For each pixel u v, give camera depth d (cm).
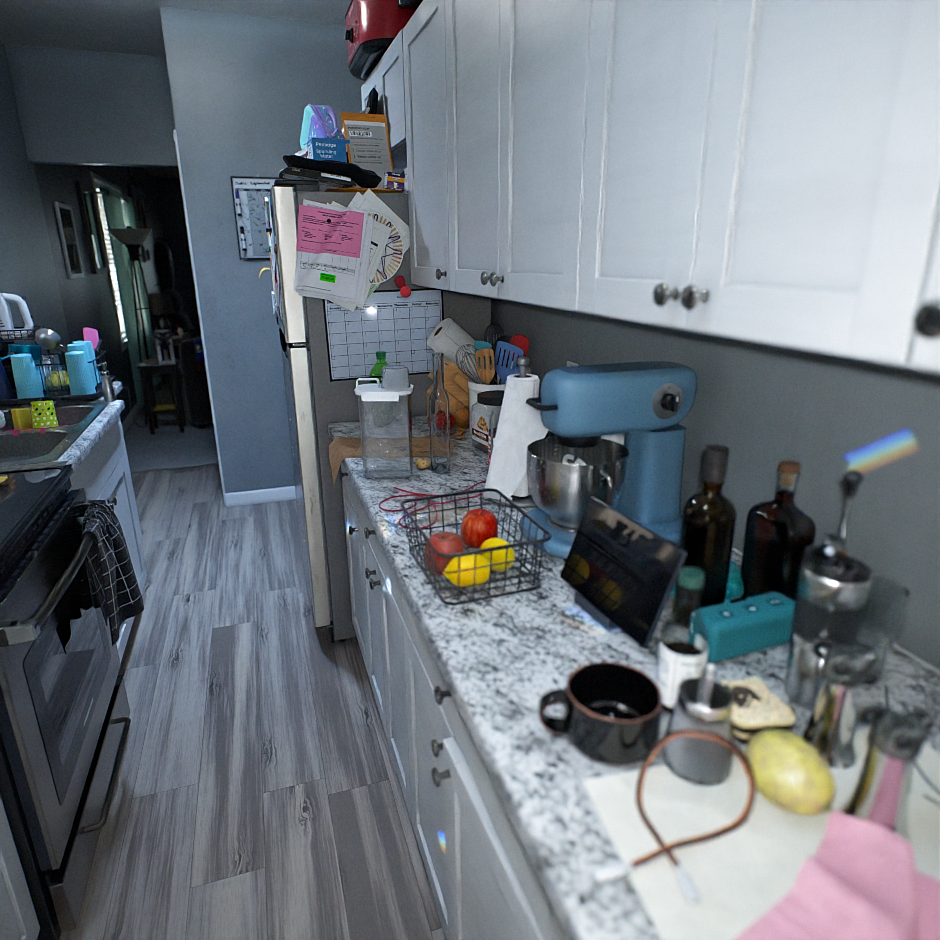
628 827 65.5
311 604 254.4
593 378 116.8
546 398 121.5
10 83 371.4
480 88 143.4
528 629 100.2
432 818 138.3
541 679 88.4
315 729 209.7
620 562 101.6
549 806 68.1
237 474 393.8
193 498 411.1
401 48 199.2
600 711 81.1
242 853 166.3
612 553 103.7
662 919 56.4
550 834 64.8
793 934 54.9
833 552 76.9
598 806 68.0
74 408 252.7
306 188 202.1
